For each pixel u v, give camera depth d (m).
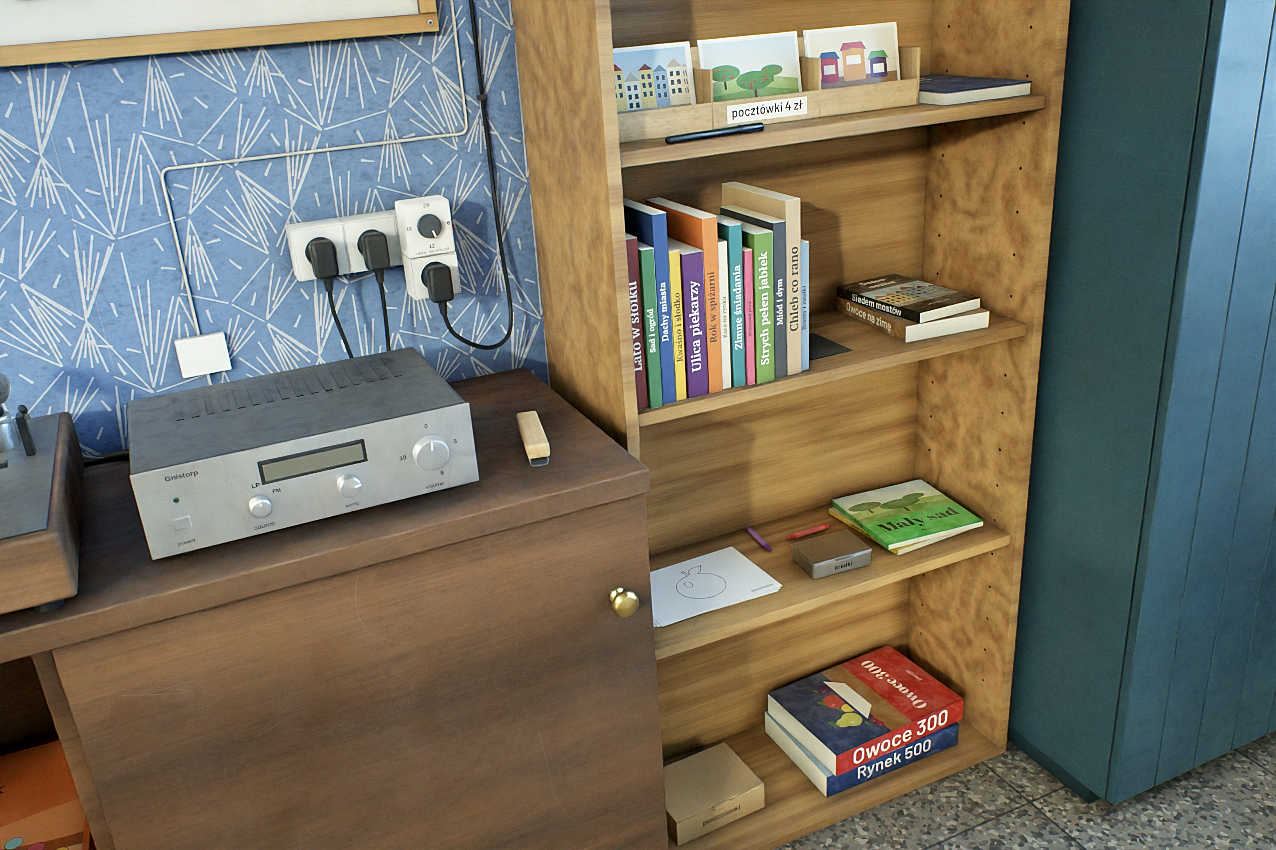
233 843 1.165
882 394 1.859
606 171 1.233
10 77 1.198
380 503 1.147
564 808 1.348
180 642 1.066
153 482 1.040
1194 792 1.791
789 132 1.329
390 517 1.145
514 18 1.400
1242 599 1.688
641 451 1.687
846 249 1.726
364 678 1.167
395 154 1.402
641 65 1.334
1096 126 1.467
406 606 1.160
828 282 1.733
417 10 1.343
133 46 1.220
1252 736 1.839
